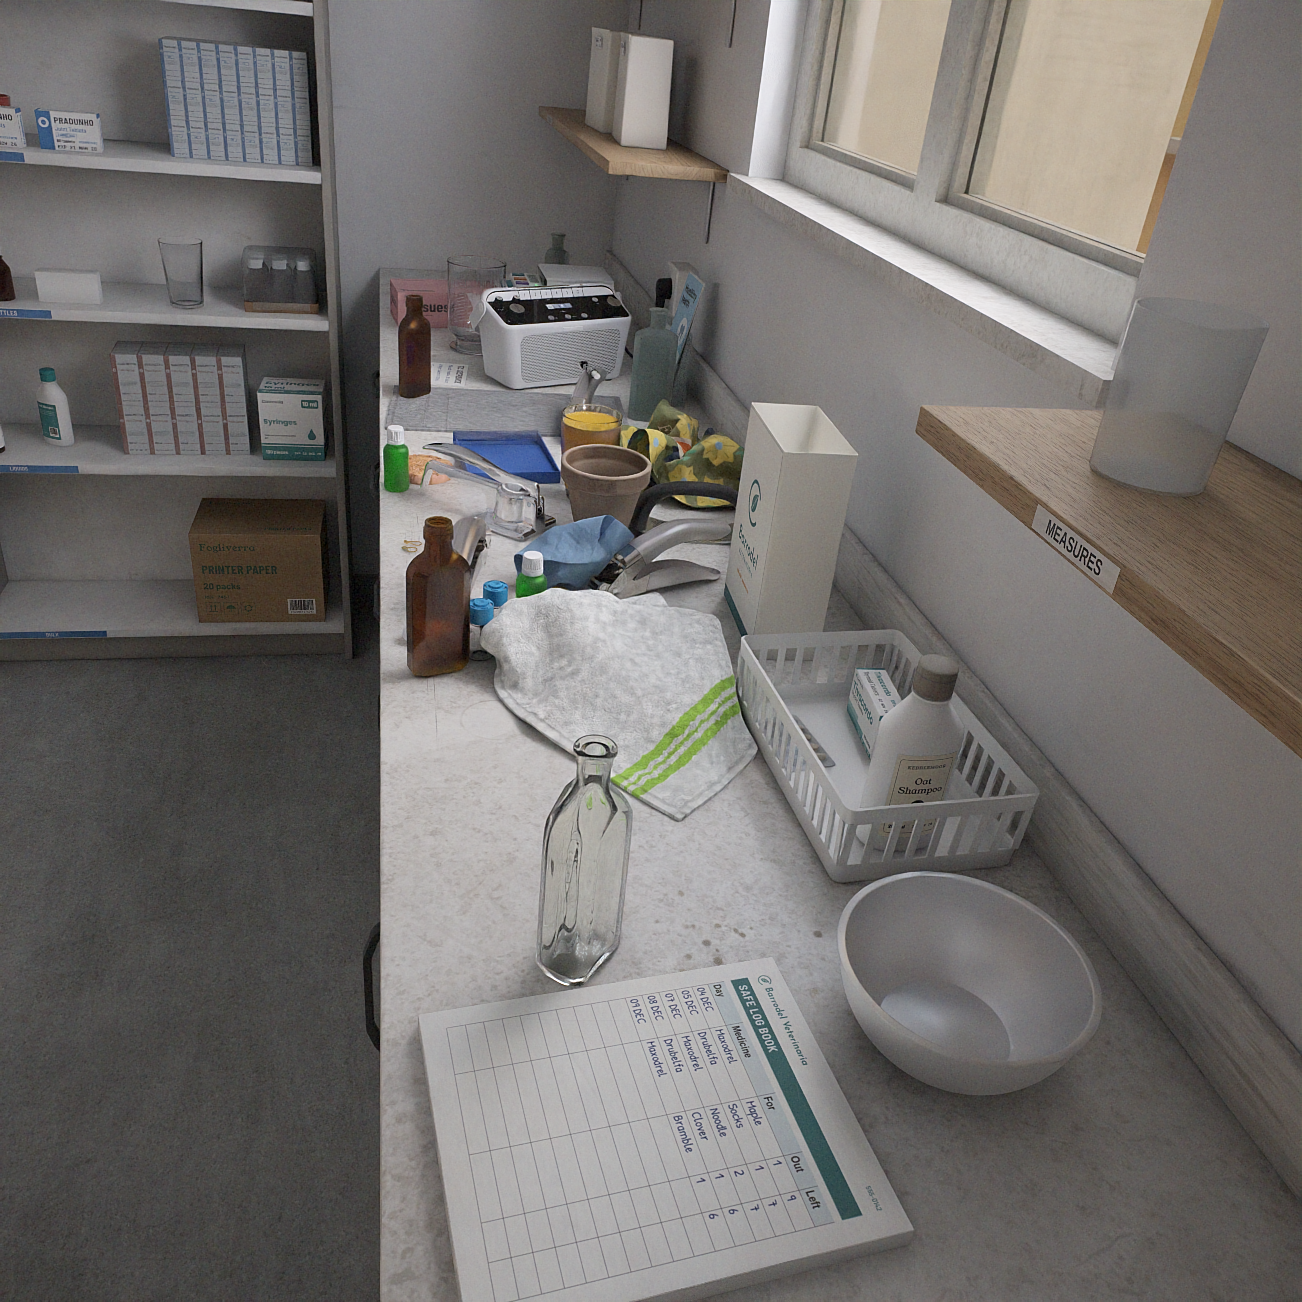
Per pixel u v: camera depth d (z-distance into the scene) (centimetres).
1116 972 82.8
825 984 78.9
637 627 111.7
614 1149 64.3
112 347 258.2
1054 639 93.4
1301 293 67.4
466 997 74.8
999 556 101.6
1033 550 96.2
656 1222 60.7
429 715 103.3
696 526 127.1
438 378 191.9
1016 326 95.2
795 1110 67.8
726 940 81.8
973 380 105.4
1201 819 76.8
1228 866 74.4
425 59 243.5
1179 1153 69.5
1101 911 85.4
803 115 161.1
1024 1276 61.5
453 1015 71.6
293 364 268.6
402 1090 68.0
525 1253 58.5
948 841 94.1
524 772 97.1
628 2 246.0
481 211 261.8
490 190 259.8
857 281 130.8
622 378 203.1
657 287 200.0
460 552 116.3
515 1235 59.3
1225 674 47.0
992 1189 66.0
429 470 146.2
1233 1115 72.4
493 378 193.6
